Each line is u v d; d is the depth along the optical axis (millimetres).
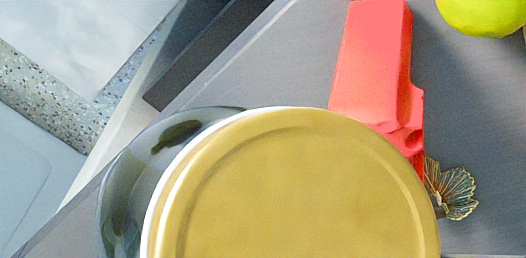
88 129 1698
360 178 111
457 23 397
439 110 490
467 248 562
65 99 1655
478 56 461
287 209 108
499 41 452
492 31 392
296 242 108
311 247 109
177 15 1238
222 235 106
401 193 112
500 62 461
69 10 672
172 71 1019
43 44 701
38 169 1592
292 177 109
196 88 524
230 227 106
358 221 111
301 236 109
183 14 1246
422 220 112
